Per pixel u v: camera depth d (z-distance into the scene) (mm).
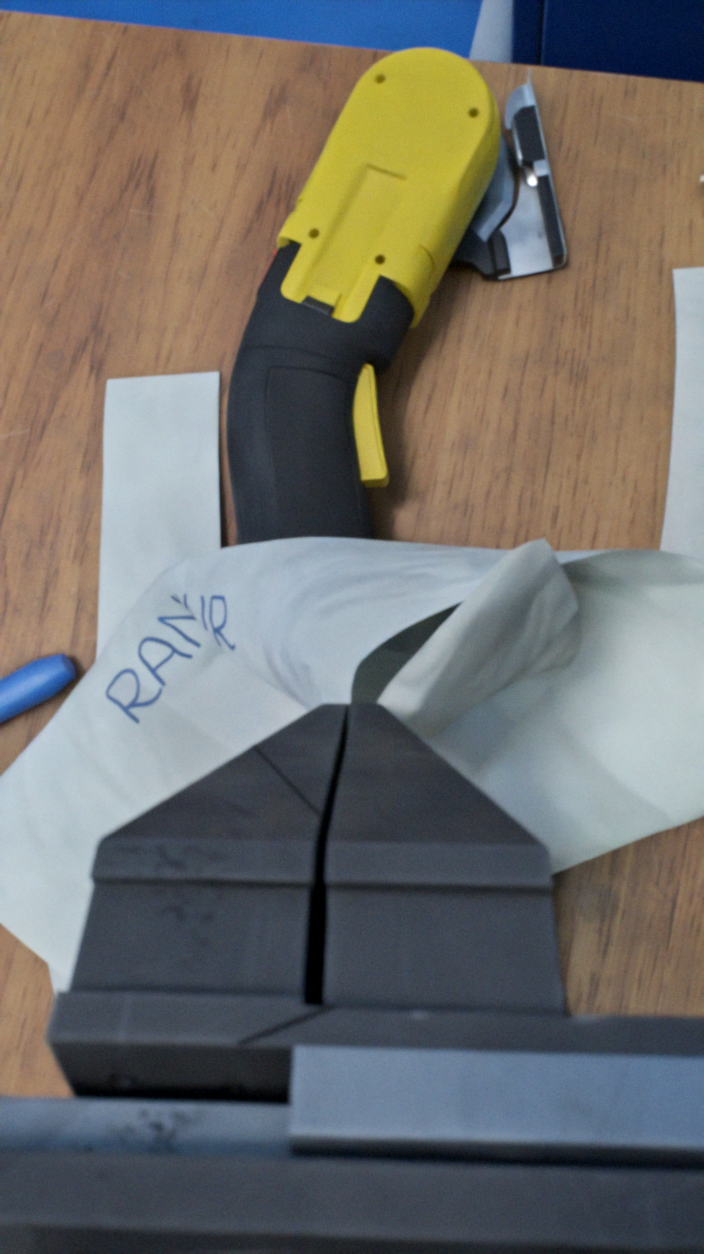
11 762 386
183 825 123
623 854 349
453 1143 93
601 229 387
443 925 111
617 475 371
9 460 408
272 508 338
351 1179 90
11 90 437
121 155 423
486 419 381
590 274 385
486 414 382
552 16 517
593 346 380
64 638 392
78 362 410
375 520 381
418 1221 88
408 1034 99
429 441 383
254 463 343
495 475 377
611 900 347
